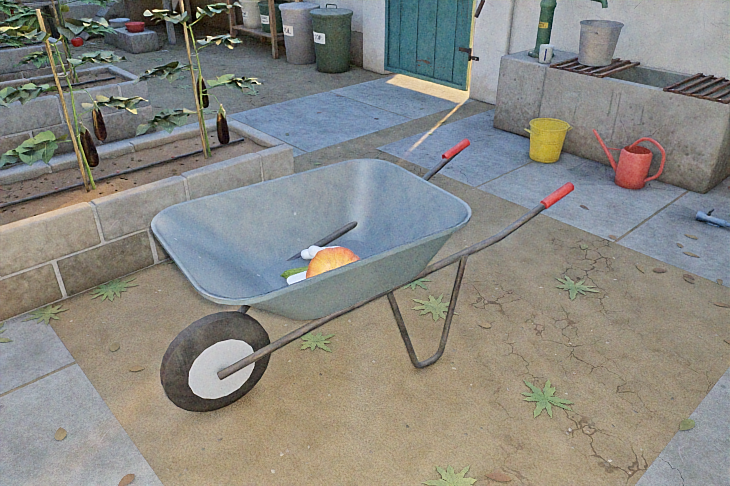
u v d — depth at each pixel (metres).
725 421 1.789
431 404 1.847
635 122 3.328
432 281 2.449
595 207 3.051
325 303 1.605
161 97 4.756
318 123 4.203
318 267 1.682
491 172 3.444
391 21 5.113
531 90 3.801
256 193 1.916
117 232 2.372
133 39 6.048
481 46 4.504
